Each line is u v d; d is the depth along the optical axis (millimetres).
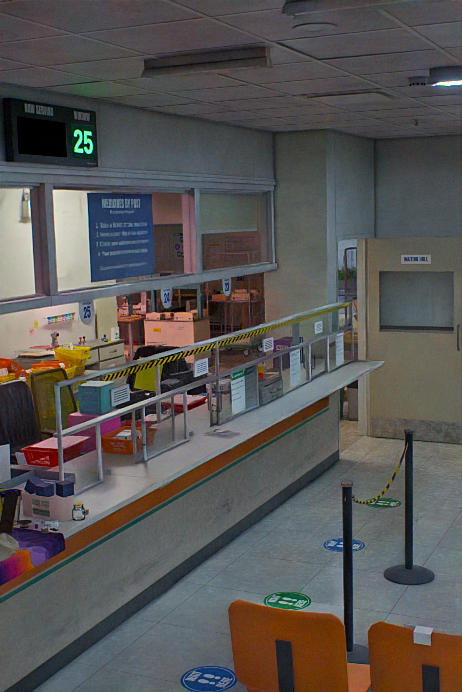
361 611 5595
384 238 9599
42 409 7711
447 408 9539
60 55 4363
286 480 7838
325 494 7951
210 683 4776
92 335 11399
